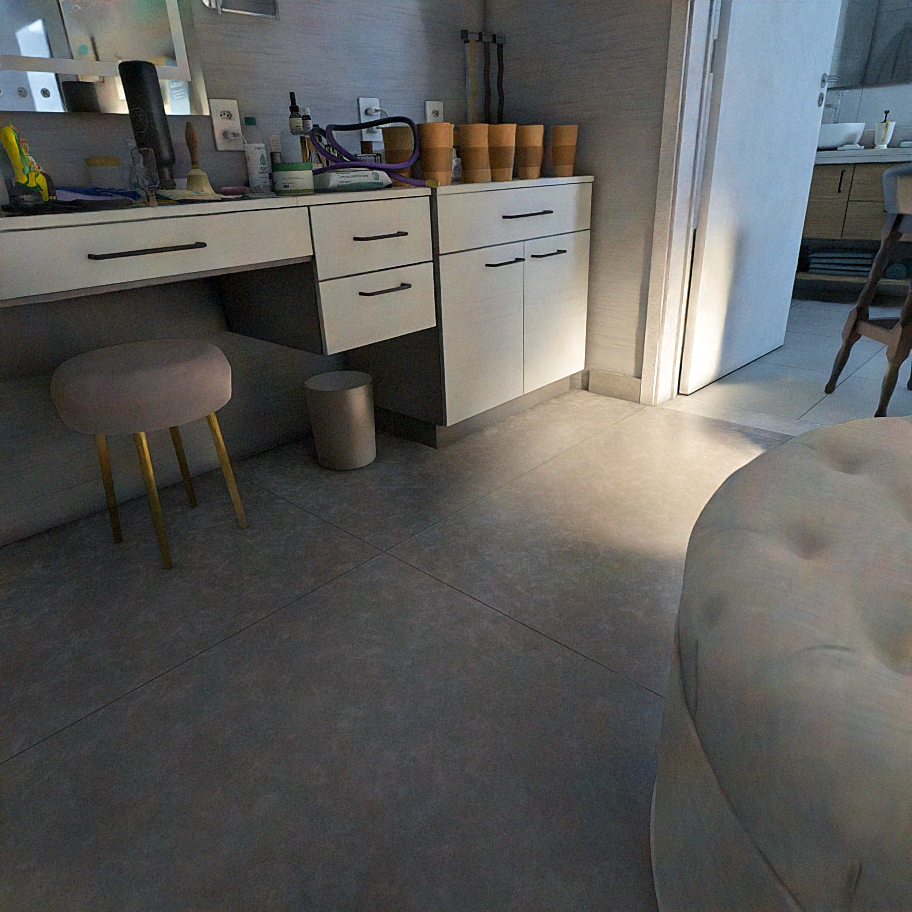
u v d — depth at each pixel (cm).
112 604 136.2
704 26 190.0
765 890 48.4
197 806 91.7
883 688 43.9
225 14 166.6
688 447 197.8
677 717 64.9
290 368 207.6
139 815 90.8
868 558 57.2
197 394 136.3
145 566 149.1
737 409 225.6
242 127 177.0
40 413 158.9
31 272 108.8
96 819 90.5
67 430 164.3
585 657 116.1
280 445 212.1
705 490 172.0
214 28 165.5
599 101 210.5
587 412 228.7
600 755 96.9
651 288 217.7
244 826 88.6
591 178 216.6
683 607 63.2
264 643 123.0
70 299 155.7
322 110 193.0
